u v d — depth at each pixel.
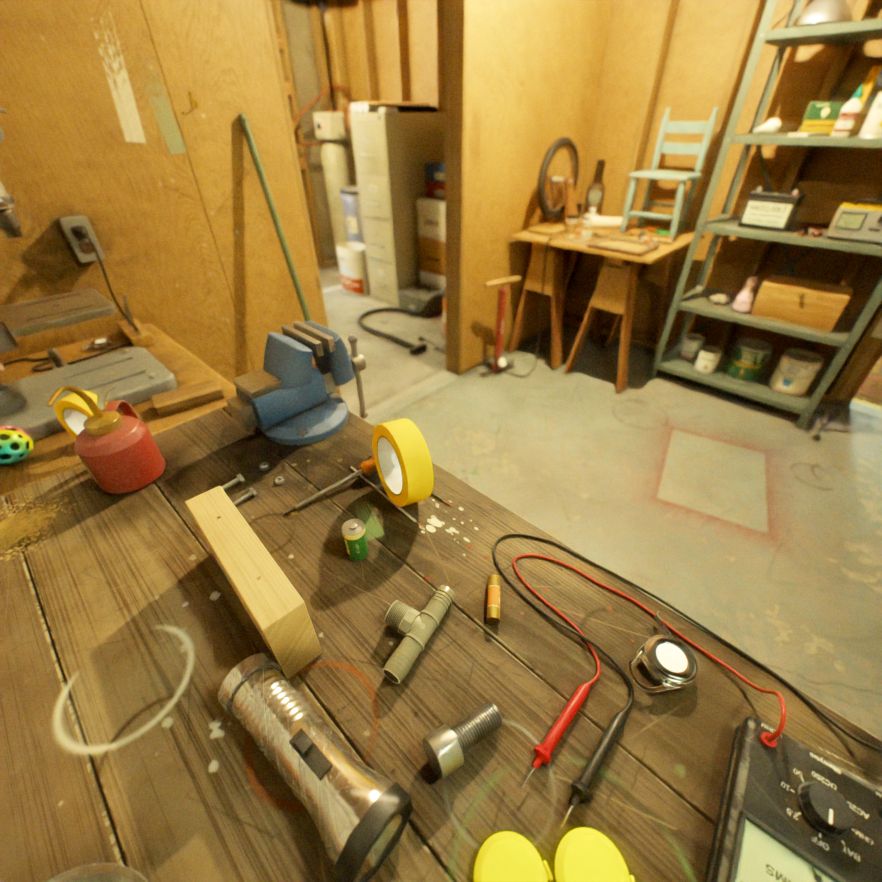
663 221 2.662
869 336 2.169
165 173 1.222
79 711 0.382
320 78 3.902
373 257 3.575
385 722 0.374
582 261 2.921
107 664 0.415
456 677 0.403
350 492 0.602
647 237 2.349
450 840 0.312
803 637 1.327
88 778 0.344
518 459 2.023
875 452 2.043
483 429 2.216
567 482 1.894
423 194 3.349
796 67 2.011
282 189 1.468
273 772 0.346
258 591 0.377
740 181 2.328
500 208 2.312
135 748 0.360
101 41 1.033
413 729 0.369
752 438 2.138
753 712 0.377
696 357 2.607
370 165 3.137
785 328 2.062
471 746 0.349
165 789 0.338
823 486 1.861
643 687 0.385
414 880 0.296
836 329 2.044
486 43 1.822
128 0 1.037
